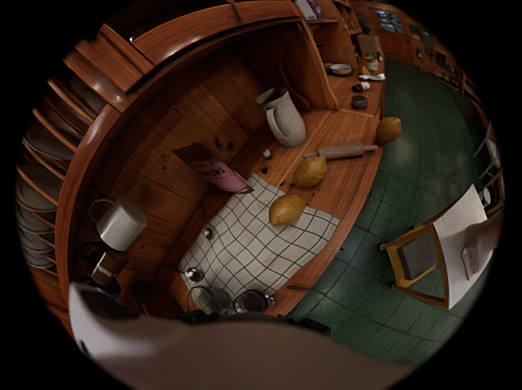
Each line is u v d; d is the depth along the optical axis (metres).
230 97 0.483
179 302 0.419
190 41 0.096
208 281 0.414
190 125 0.437
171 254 0.549
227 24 0.101
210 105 0.449
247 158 0.591
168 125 0.384
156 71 0.108
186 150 0.363
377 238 0.914
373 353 0.379
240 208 0.490
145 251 0.478
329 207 0.363
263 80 0.508
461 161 0.540
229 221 0.486
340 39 0.420
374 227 0.964
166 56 0.092
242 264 0.396
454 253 0.153
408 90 1.205
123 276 0.410
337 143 0.435
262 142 0.597
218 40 0.128
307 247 0.342
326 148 0.397
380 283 0.739
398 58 1.396
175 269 0.482
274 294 0.319
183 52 0.112
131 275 0.442
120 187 0.342
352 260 0.940
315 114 0.542
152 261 0.515
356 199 0.337
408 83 1.237
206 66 0.352
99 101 0.179
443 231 0.216
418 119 1.018
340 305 0.804
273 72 0.439
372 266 0.838
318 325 0.095
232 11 0.083
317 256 0.322
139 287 0.484
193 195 0.566
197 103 0.413
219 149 0.563
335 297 0.857
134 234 0.197
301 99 0.515
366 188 0.334
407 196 0.896
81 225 0.246
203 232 0.516
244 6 0.081
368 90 0.475
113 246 0.164
